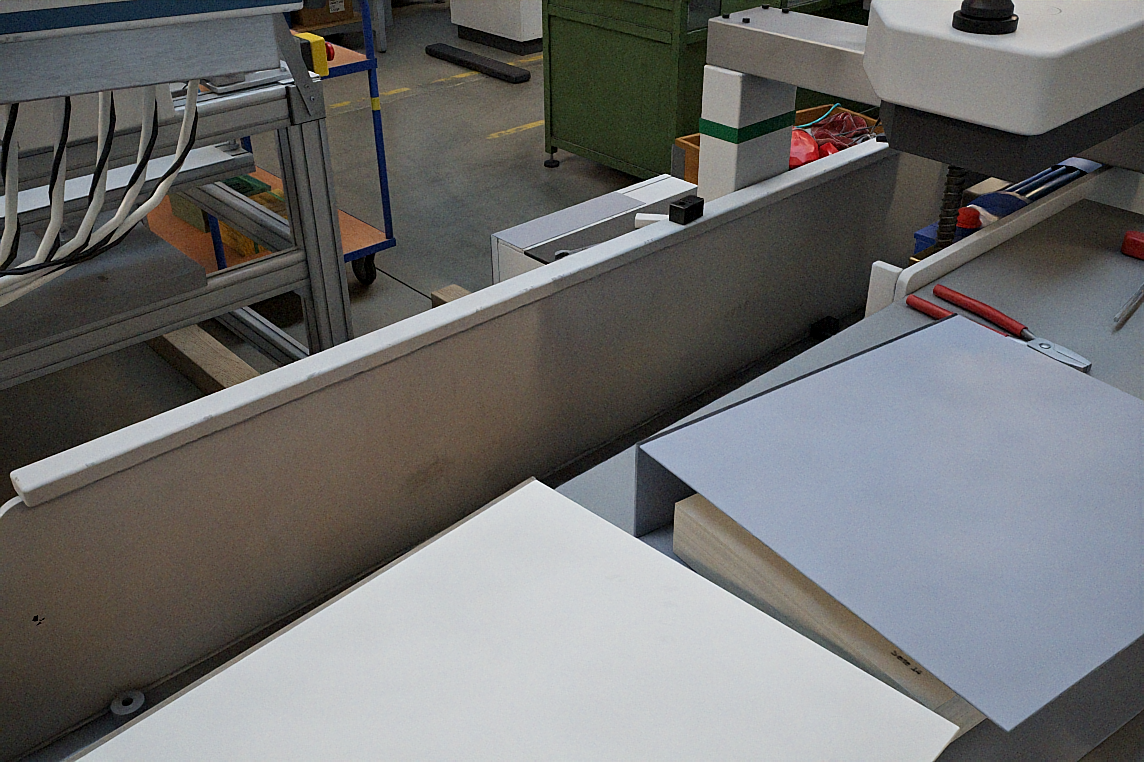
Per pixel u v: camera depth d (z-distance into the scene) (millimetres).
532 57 6361
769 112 1705
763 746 485
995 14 999
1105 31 1010
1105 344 960
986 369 769
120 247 2218
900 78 1058
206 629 1295
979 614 556
